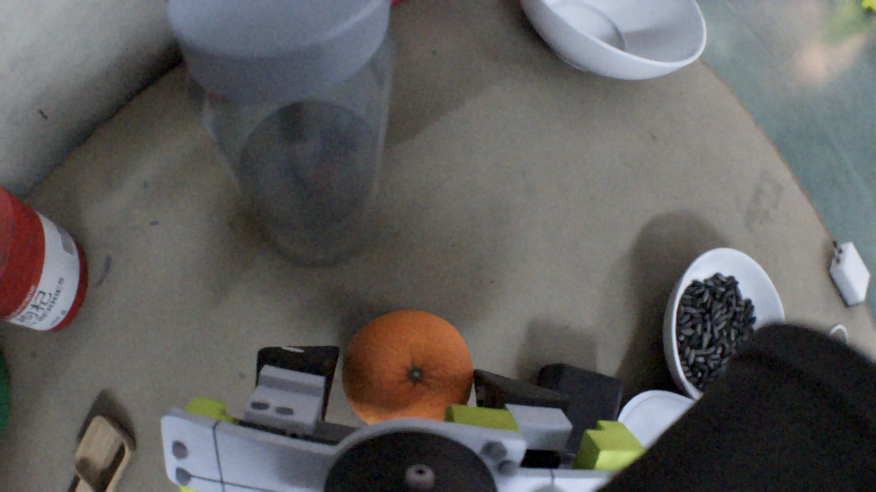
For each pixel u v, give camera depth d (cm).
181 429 11.8
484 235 27.3
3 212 13.8
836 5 214.1
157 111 25.1
